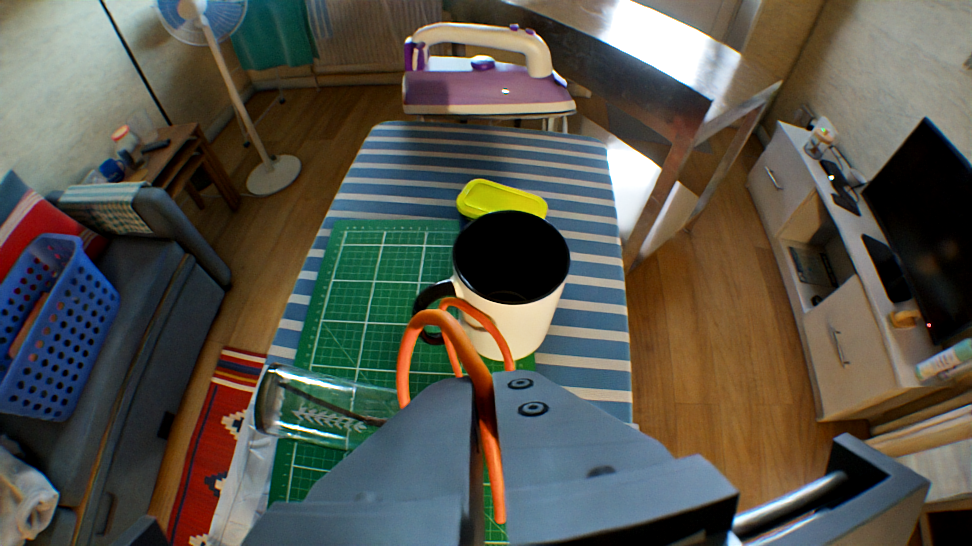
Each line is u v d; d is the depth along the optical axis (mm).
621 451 70
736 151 1200
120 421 798
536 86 555
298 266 1487
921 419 839
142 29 1241
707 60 919
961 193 654
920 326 855
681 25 1094
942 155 712
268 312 1365
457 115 584
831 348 1113
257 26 1341
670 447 1122
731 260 1558
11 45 656
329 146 1931
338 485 68
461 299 282
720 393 1220
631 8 1149
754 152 2060
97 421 710
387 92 2247
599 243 434
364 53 2033
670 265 1530
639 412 1192
